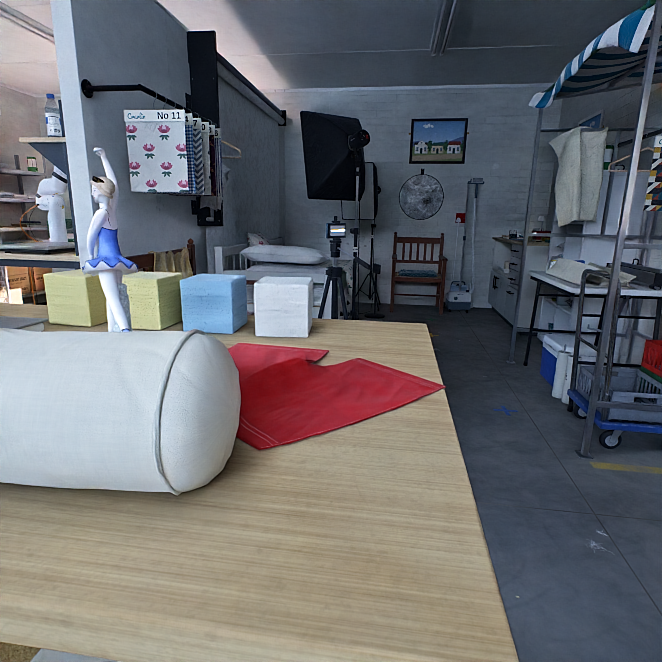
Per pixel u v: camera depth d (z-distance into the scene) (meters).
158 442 0.315
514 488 1.910
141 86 2.061
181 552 0.299
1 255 2.379
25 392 0.328
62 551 0.298
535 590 1.385
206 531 0.320
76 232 2.234
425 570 0.288
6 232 5.701
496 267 5.660
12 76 5.246
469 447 2.248
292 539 0.313
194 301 0.844
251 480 0.382
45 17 3.643
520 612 1.306
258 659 0.244
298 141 5.699
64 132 2.189
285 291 0.816
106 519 0.330
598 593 1.378
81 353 0.343
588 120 4.398
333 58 4.464
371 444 0.447
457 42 4.006
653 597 1.367
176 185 2.264
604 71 2.695
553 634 1.238
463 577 0.283
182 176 2.253
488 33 3.801
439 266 5.714
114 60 2.302
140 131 2.224
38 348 0.353
